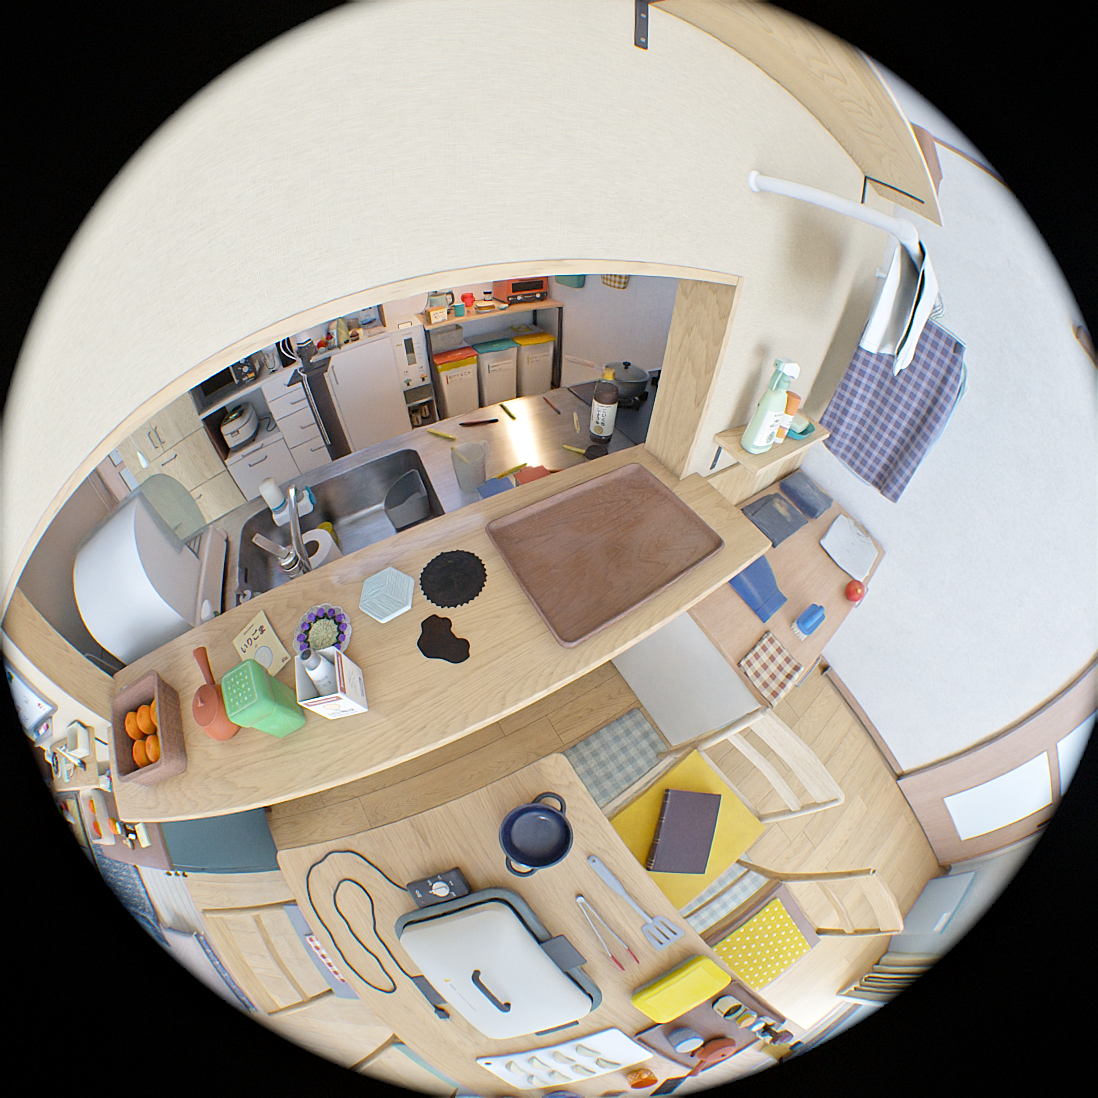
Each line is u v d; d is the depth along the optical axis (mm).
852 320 714
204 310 150
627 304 1799
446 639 518
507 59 98
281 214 140
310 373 1411
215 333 173
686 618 910
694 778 780
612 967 330
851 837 843
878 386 637
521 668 499
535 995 226
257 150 73
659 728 1333
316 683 382
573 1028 188
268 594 539
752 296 477
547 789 621
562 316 2383
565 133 192
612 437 1162
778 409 608
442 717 443
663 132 210
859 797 975
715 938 468
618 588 585
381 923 360
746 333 542
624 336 1955
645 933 387
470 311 2137
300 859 416
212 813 251
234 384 1427
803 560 970
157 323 119
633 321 1829
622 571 607
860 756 1119
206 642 449
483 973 257
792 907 480
